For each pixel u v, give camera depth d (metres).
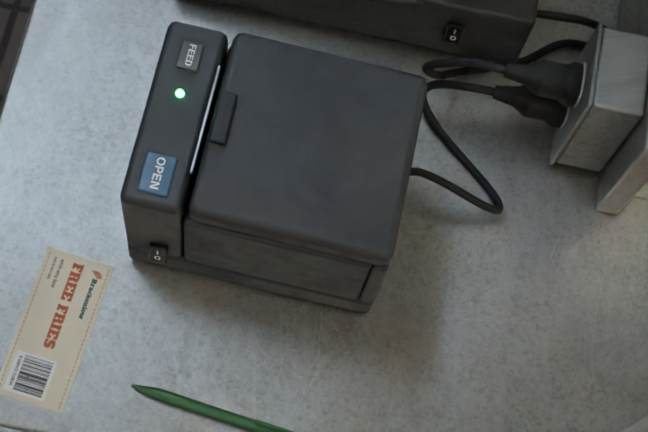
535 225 1.040
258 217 0.869
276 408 0.970
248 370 0.978
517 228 1.037
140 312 0.985
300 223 0.871
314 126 0.896
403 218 1.031
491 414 0.984
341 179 0.884
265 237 0.878
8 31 2.056
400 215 0.885
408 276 1.015
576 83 0.977
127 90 1.047
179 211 0.876
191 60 0.909
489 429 0.980
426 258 1.022
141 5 1.074
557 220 1.043
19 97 1.036
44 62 1.048
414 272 1.017
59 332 0.974
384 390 0.982
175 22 0.922
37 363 0.964
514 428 0.982
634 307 1.024
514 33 1.027
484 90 1.026
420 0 1.012
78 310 0.981
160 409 0.962
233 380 0.974
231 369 0.977
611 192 1.009
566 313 1.017
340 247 0.870
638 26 1.029
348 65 0.914
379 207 0.880
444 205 1.038
